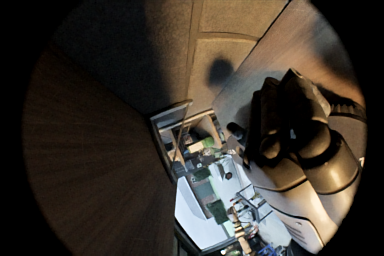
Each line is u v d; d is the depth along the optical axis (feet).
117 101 0.395
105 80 0.284
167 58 0.356
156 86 0.530
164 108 0.894
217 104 1.215
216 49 0.388
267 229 5.985
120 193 0.210
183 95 0.812
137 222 0.197
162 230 0.278
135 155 0.420
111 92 0.348
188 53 0.388
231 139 0.771
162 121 1.316
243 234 1.185
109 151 0.246
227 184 16.870
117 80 0.328
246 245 1.012
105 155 0.220
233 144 0.766
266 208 6.135
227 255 7.307
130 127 0.474
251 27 0.254
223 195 24.693
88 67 0.179
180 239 7.672
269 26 0.233
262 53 0.369
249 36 0.329
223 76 0.714
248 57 0.475
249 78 0.565
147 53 0.283
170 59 0.369
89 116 0.190
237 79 0.685
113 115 0.333
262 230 7.047
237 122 0.947
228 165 13.125
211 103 1.437
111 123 0.305
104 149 0.225
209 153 6.195
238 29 0.269
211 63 0.500
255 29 0.265
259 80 0.494
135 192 0.284
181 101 0.924
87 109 0.184
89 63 0.170
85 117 0.173
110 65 0.238
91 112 0.201
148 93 0.559
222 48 0.388
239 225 1.351
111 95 0.345
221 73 0.656
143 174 0.415
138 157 0.443
